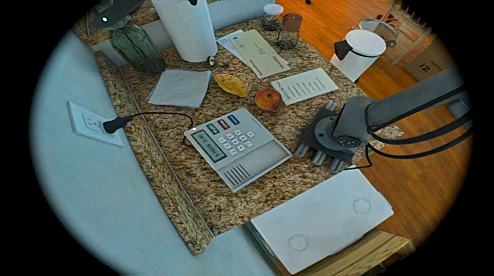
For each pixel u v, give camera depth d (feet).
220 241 1.578
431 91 0.652
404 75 4.874
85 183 0.661
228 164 1.393
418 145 4.115
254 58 1.913
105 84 1.441
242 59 1.916
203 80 1.763
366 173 3.891
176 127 1.645
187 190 1.449
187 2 1.218
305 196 2.652
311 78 1.813
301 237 2.444
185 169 1.510
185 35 1.524
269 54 1.934
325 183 2.717
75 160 0.684
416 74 4.698
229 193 1.442
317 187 2.697
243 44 1.988
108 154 0.944
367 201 2.611
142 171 1.185
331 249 2.374
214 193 1.442
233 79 1.647
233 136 1.457
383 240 2.194
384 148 4.094
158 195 1.130
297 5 5.963
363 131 1.065
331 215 2.549
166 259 0.778
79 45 1.317
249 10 2.055
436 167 3.909
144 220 0.856
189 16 1.342
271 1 2.058
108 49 1.682
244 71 1.867
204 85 1.743
